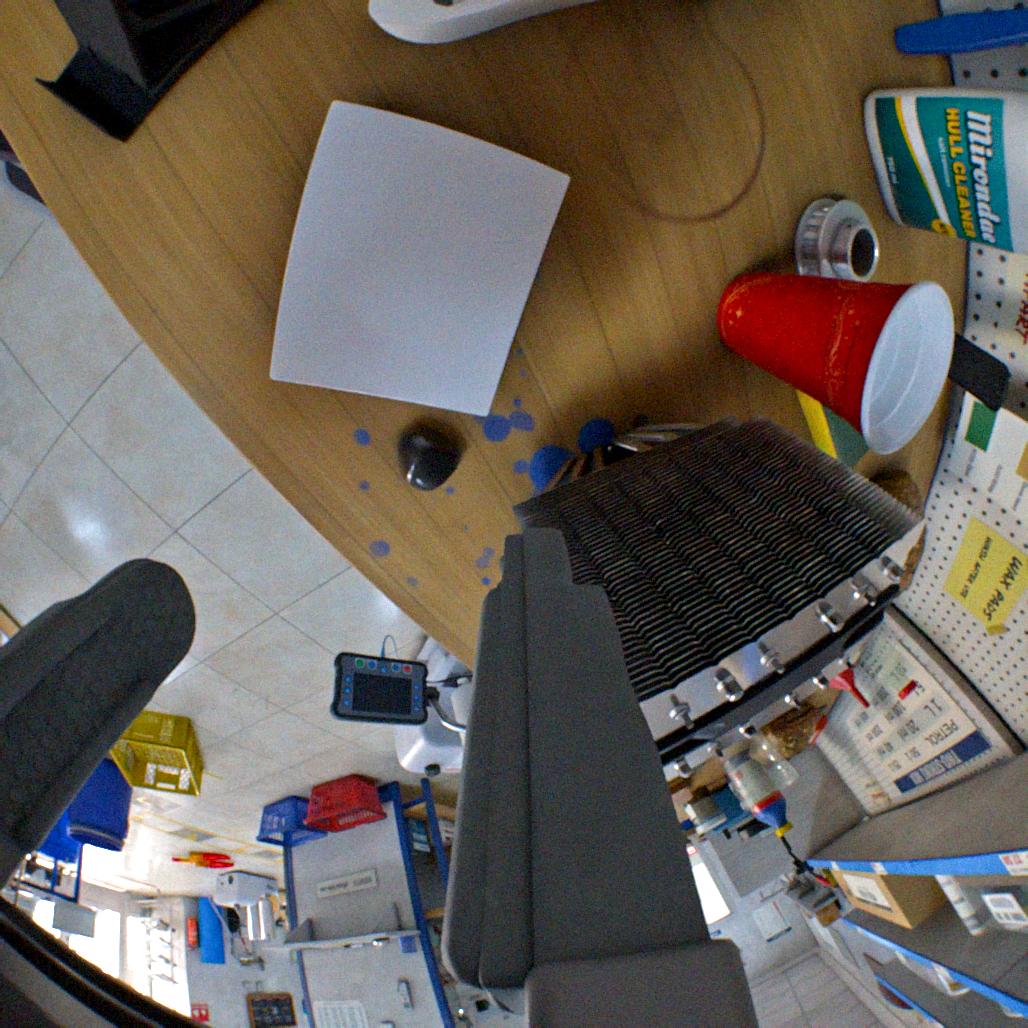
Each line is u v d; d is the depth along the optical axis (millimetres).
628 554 144
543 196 130
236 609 1275
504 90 120
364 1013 1262
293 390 170
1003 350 242
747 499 141
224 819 2189
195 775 1612
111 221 100
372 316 140
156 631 80
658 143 146
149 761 1623
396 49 99
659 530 145
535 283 175
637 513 156
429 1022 1185
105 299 660
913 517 111
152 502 980
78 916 1145
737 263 192
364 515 218
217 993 2685
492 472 226
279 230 131
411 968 1439
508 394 203
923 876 443
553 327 189
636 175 154
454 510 233
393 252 129
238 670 1434
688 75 125
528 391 205
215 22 65
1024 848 136
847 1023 1286
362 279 131
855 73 122
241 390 162
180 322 136
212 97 88
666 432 210
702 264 188
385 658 1187
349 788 2054
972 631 429
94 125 66
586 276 179
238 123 99
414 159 111
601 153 145
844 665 167
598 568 143
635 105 133
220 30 68
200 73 79
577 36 108
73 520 904
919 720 622
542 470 234
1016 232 102
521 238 138
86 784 1323
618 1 97
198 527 1073
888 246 204
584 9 99
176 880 3040
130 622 72
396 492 216
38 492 812
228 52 78
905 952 376
